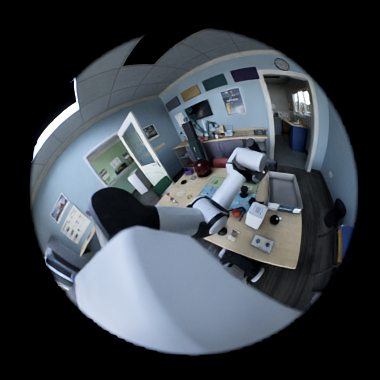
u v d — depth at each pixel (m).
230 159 0.319
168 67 0.664
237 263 0.787
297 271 0.397
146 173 2.176
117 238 0.055
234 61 0.491
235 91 1.091
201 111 1.803
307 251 0.467
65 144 0.499
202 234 0.253
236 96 1.174
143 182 3.093
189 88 1.412
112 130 1.336
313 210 0.719
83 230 1.053
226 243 0.553
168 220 0.192
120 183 3.149
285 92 1.273
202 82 1.178
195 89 1.386
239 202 0.739
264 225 0.518
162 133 2.377
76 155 0.826
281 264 0.289
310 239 0.530
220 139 1.728
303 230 0.688
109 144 3.411
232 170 0.300
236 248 0.502
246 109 1.302
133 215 0.126
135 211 0.136
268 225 0.503
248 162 0.276
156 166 1.721
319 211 0.620
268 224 0.508
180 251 0.061
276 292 0.378
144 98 1.536
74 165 0.836
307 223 0.696
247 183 0.845
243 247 0.487
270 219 0.507
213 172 1.199
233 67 0.633
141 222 0.129
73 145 0.695
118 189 0.153
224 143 1.773
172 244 0.066
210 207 0.294
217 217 0.261
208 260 0.059
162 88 1.457
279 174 0.671
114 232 0.084
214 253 1.129
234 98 1.231
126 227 0.102
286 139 2.431
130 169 3.391
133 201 0.152
